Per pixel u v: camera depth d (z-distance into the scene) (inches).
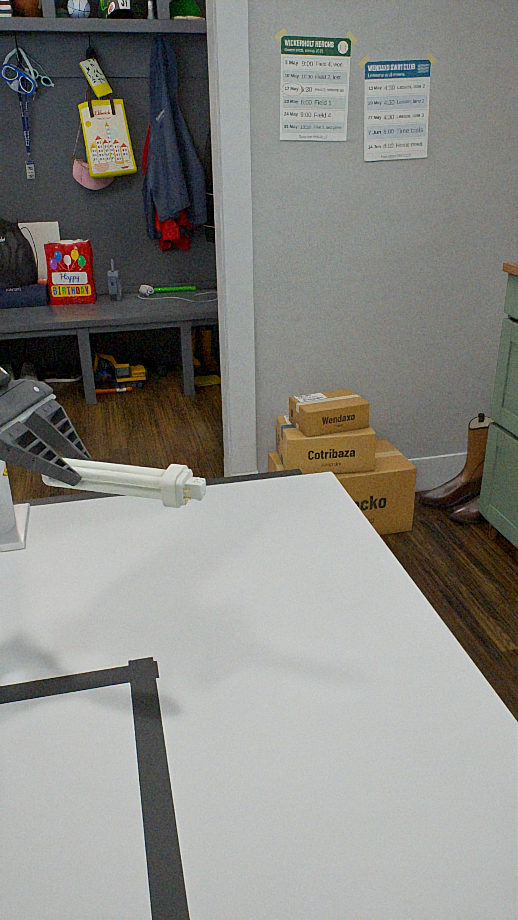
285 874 22.56
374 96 86.68
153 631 33.67
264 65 82.56
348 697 29.57
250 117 84.46
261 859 23.04
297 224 90.81
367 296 96.91
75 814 24.66
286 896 21.91
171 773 26.18
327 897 21.87
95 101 142.38
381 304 97.85
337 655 31.94
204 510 44.38
